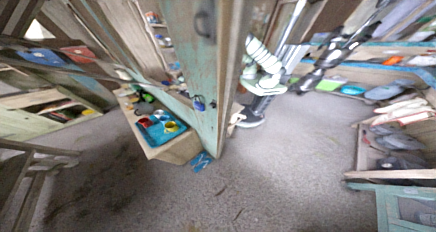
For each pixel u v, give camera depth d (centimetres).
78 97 176.1
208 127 46.6
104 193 96.9
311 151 122.9
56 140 153.1
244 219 79.5
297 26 397.4
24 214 73.3
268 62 64.7
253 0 11.3
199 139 96.4
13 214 87.3
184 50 20.1
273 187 95.4
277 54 79.6
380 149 108.0
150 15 109.9
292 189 93.6
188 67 23.4
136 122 83.4
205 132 58.5
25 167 83.1
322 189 92.8
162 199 91.5
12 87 134.2
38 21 117.6
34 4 69.6
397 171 72.8
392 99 188.4
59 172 114.5
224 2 10.7
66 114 173.0
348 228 73.9
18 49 73.5
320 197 88.3
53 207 90.0
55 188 101.9
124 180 105.3
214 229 76.0
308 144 130.8
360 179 97.8
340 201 85.8
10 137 144.0
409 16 149.8
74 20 131.2
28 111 140.5
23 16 67.3
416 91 164.1
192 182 101.4
